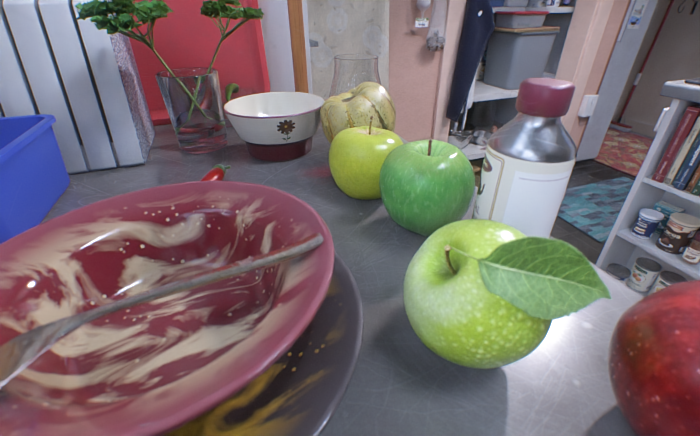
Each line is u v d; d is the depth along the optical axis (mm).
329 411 150
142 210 231
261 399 167
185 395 118
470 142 2112
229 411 164
